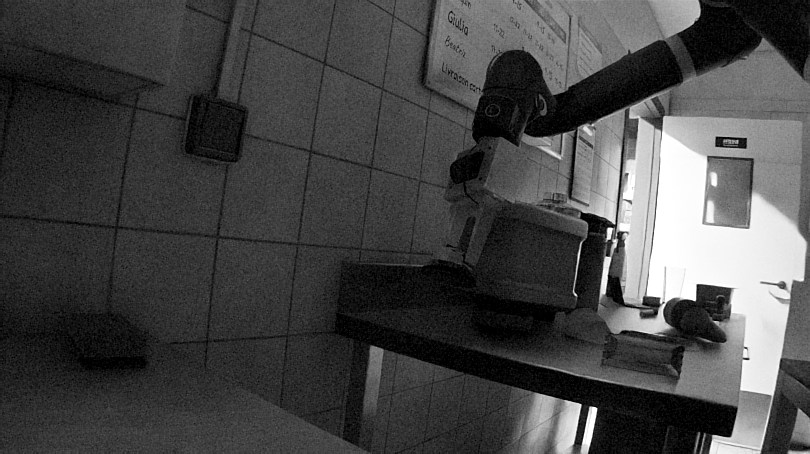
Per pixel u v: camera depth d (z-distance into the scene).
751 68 3.010
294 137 0.793
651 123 3.157
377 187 0.962
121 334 0.454
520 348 0.753
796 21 0.517
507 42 1.313
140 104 0.586
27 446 0.265
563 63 1.641
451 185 0.836
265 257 0.769
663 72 0.819
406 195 1.034
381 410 1.029
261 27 0.718
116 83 0.485
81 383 0.392
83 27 0.398
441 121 1.109
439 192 1.126
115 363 0.445
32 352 0.434
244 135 0.690
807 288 2.693
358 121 0.905
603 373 0.633
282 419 0.411
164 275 0.635
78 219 0.536
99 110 0.544
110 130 0.558
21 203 0.480
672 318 1.185
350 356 0.941
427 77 1.036
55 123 0.503
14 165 0.470
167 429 0.345
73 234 0.532
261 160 0.747
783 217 2.606
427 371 1.152
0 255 0.464
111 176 0.566
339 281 0.902
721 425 0.507
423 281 1.055
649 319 1.302
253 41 0.711
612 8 2.112
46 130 0.495
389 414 1.053
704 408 0.522
